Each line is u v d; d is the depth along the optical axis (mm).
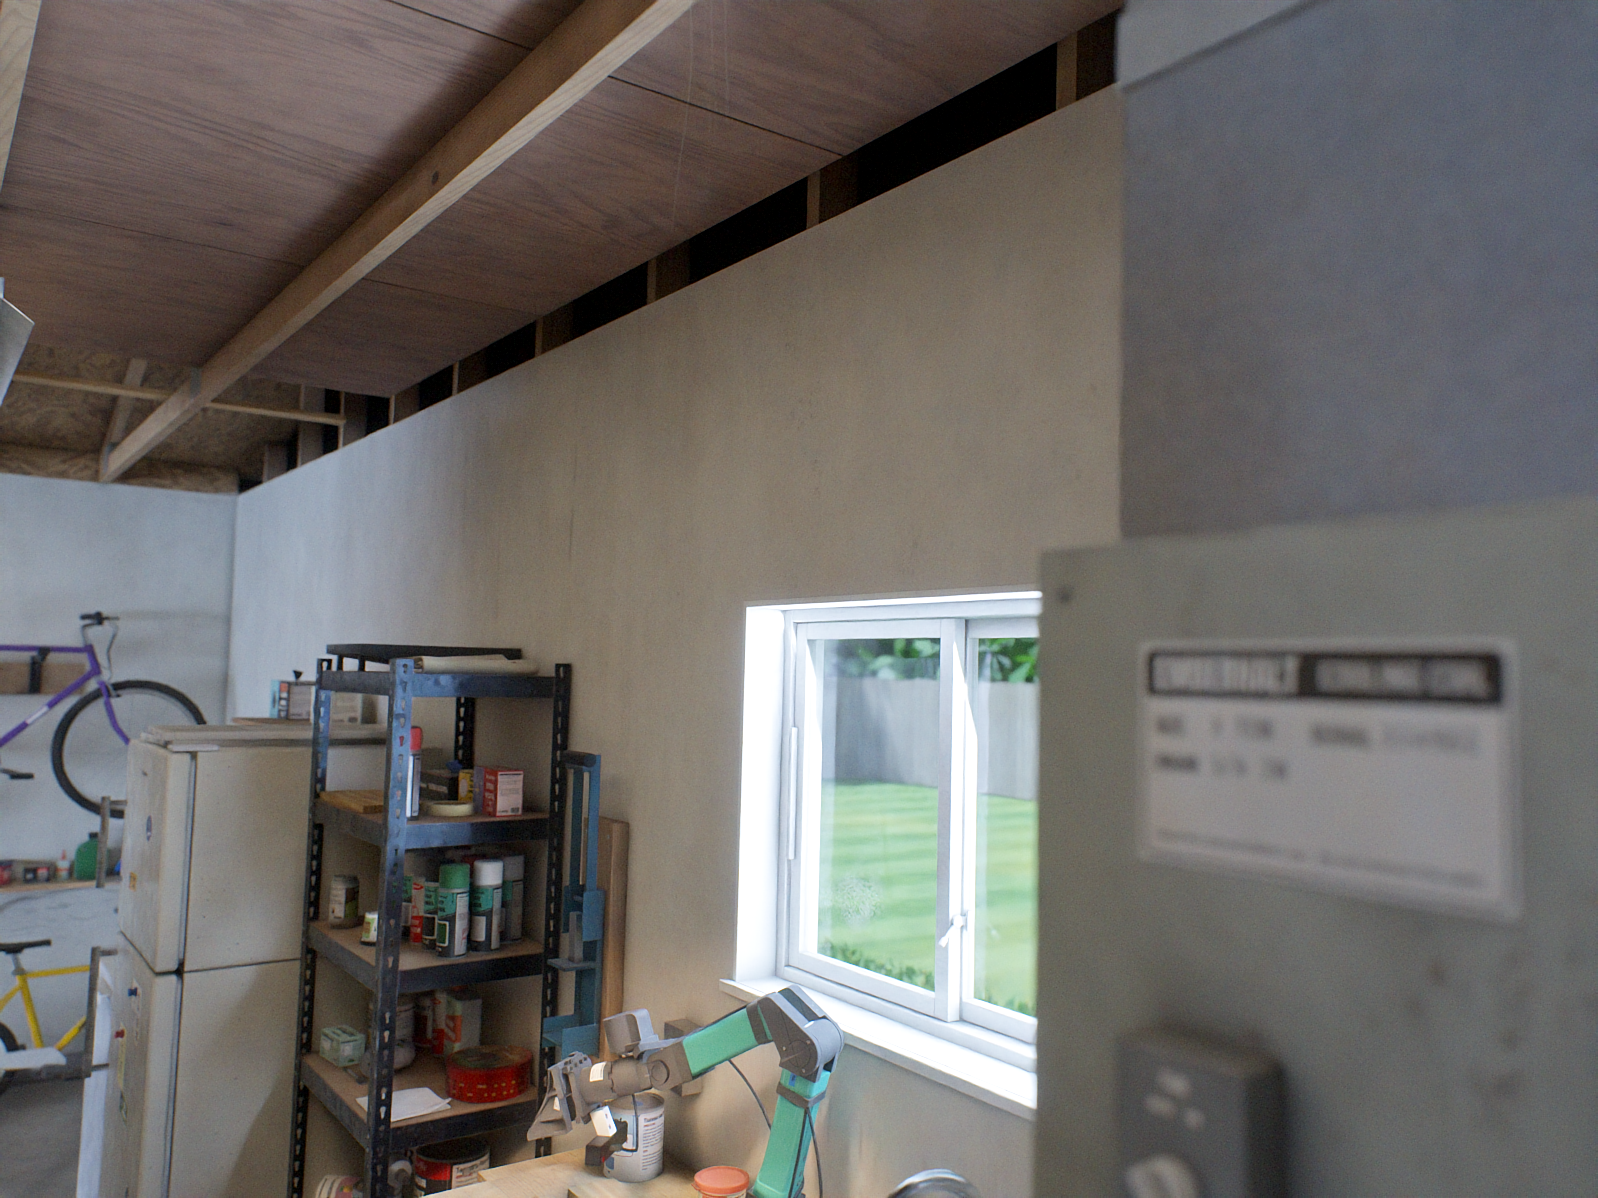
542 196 2296
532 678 2799
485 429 3376
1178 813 679
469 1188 2197
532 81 1752
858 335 2042
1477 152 620
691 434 2469
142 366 4864
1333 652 611
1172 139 772
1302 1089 614
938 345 1878
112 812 5296
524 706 3060
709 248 2737
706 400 2429
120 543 5631
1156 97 784
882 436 1976
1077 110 1676
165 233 2560
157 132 2074
